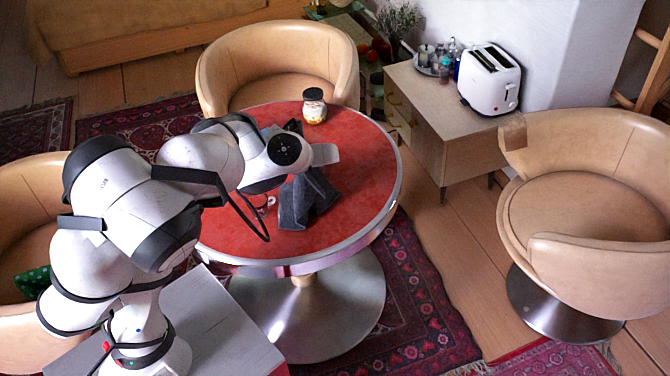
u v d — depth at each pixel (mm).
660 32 2466
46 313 888
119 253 745
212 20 3423
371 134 1696
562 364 1788
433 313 1962
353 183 1535
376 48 2976
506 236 1706
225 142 834
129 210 680
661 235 1639
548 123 1757
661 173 1682
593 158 1838
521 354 1823
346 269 2053
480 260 2133
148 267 692
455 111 2122
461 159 2109
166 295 1346
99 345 1253
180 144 748
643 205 1734
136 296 969
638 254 1311
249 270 1365
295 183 1376
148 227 681
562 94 1928
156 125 2938
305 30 2310
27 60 3588
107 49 3331
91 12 3141
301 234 1404
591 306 1478
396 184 1521
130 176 694
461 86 2151
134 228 680
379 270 2102
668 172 1655
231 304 1313
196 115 2983
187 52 3532
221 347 1229
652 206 1733
